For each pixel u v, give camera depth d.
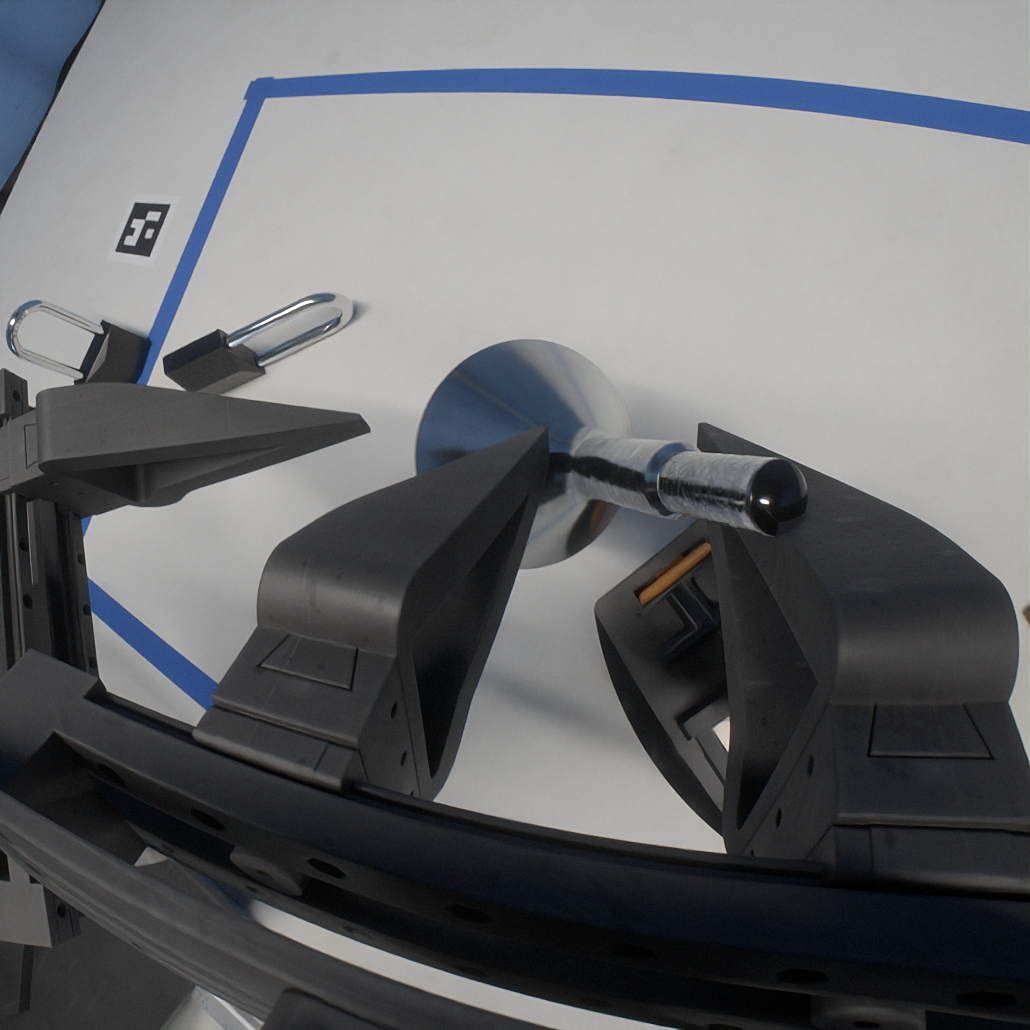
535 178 0.308
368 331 0.352
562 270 0.285
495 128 0.333
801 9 0.219
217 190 0.475
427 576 0.071
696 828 0.164
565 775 0.209
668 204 0.255
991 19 0.145
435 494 0.091
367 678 0.065
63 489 0.166
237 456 0.158
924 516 0.145
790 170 0.215
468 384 0.156
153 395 0.151
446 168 0.348
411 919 0.055
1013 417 0.126
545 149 0.308
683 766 0.142
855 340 0.182
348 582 0.071
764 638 0.066
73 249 0.582
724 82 0.245
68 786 0.073
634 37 0.285
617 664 0.169
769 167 0.223
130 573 0.410
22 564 0.154
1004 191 0.140
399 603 0.066
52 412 0.153
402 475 0.311
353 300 0.365
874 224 0.183
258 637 0.076
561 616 0.236
